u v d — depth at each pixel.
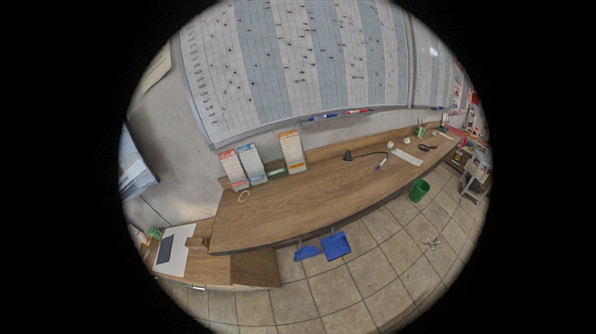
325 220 0.345
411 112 0.640
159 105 0.234
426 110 0.677
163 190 0.417
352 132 0.599
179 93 0.259
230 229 0.350
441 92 0.591
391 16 0.221
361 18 0.247
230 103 0.356
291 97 0.414
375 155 0.576
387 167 0.484
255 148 0.475
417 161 0.467
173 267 0.301
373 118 0.586
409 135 0.719
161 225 0.524
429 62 0.403
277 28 0.244
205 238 0.458
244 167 0.492
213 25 0.159
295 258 0.954
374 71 0.417
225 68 0.279
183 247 0.428
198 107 0.314
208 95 0.308
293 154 0.529
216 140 0.408
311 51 0.326
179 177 0.430
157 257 0.304
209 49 0.213
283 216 0.379
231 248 0.291
